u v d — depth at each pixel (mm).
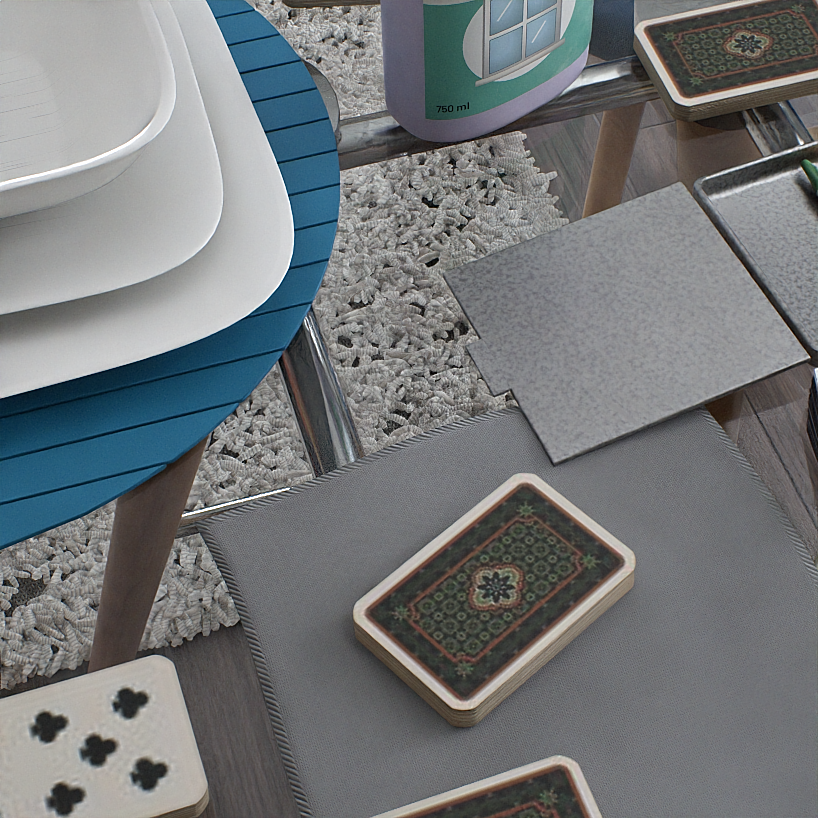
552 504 658
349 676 627
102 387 707
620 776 602
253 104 805
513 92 780
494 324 720
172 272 727
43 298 696
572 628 629
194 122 756
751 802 594
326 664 630
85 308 718
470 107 773
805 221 755
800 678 622
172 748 602
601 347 708
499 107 782
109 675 619
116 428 694
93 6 775
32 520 668
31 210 706
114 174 701
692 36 817
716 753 606
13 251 729
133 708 611
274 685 625
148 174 749
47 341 701
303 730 614
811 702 617
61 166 746
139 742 603
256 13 844
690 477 676
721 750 607
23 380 680
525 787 587
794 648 630
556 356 708
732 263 727
